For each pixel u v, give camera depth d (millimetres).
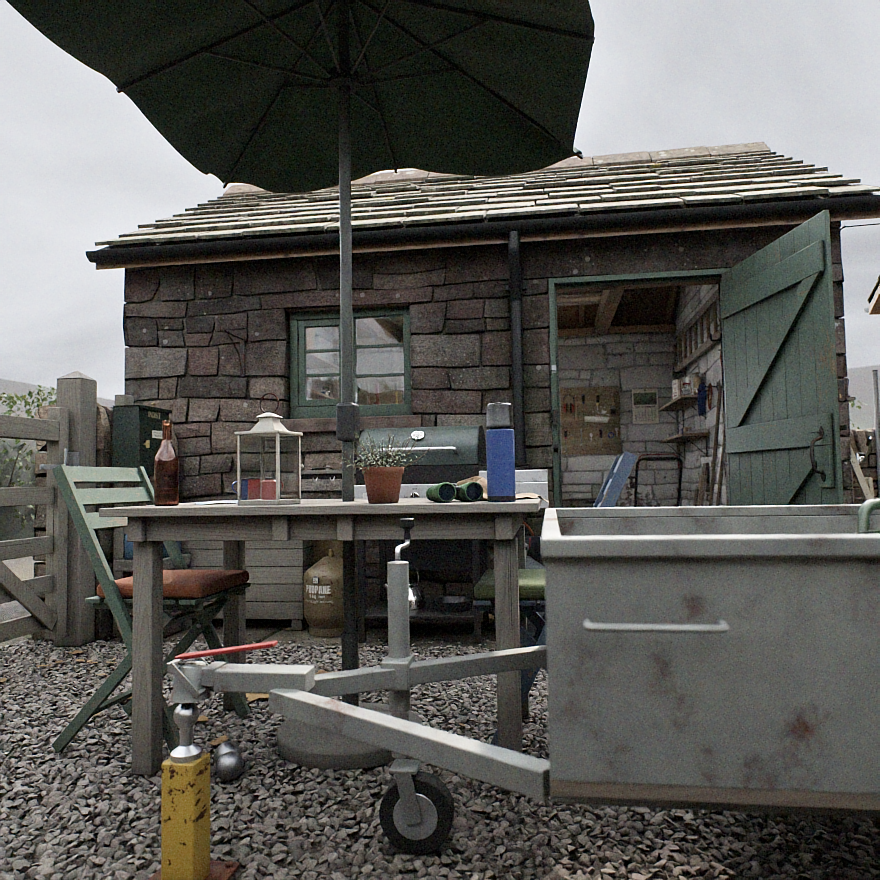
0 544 3147
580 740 890
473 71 2582
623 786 880
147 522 1976
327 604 3675
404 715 1546
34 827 1684
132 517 1963
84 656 3361
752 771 859
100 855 1552
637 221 3960
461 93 2689
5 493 3184
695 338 6029
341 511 1849
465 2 2229
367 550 4339
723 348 4135
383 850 1559
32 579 3335
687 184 4509
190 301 4603
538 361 4234
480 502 1884
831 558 859
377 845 1563
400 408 4418
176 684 1411
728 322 4009
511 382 4271
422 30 2423
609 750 885
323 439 4398
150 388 4600
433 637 3636
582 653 895
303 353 4533
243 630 2564
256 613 3893
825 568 859
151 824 1692
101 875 1480
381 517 1880
